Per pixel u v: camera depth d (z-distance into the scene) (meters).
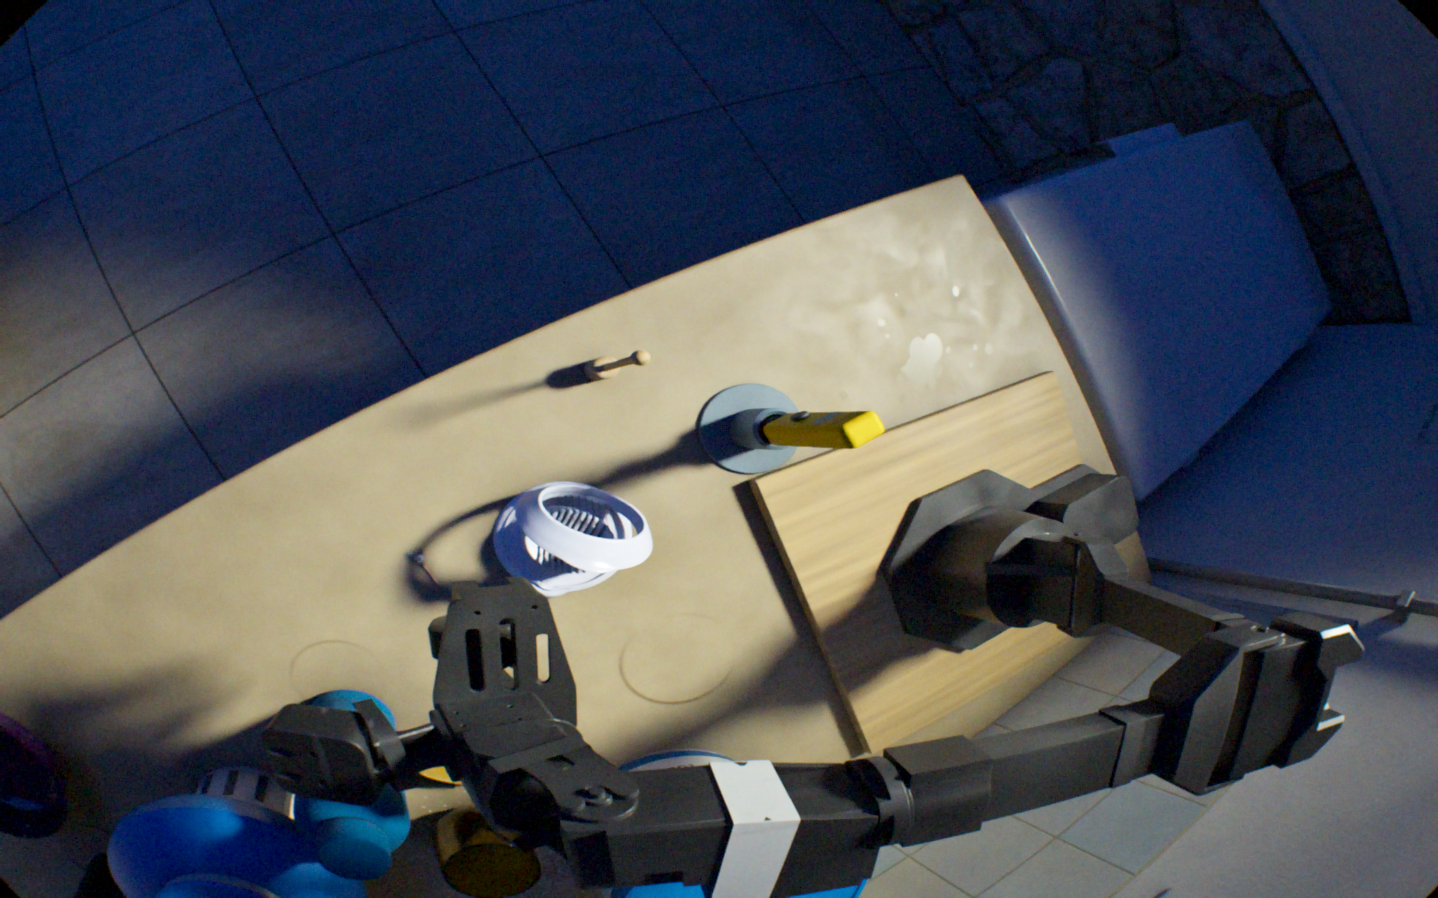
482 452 0.543
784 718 0.660
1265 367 1.059
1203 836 0.472
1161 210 0.924
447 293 1.358
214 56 1.080
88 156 1.005
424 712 0.533
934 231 0.691
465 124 1.331
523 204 1.399
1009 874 0.534
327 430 0.497
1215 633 0.299
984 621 0.716
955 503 0.688
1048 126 1.637
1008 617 0.631
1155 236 0.916
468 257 1.367
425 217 1.325
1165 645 0.447
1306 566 0.741
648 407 0.591
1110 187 0.874
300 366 1.258
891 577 0.665
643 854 0.219
